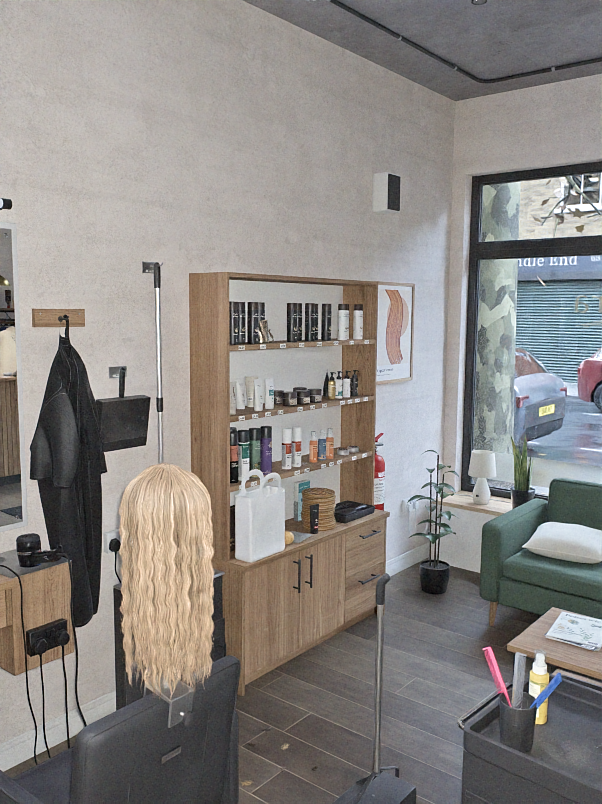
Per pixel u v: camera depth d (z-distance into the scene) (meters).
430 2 3.481
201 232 3.396
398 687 3.479
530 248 4.965
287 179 3.826
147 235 3.159
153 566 1.631
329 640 3.970
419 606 4.438
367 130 4.337
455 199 5.173
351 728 3.134
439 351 5.236
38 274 2.780
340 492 4.411
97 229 2.963
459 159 5.127
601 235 4.682
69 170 2.844
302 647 3.815
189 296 3.368
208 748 1.909
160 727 1.730
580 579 3.783
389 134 4.519
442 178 5.064
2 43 2.598
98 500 2.922
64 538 2.840
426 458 5.220
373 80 4.342
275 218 3.780
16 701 2.859
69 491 2.840
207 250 3.434
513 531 4.169
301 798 2.681
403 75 4.558
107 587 3.151
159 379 3.205
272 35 3.650
